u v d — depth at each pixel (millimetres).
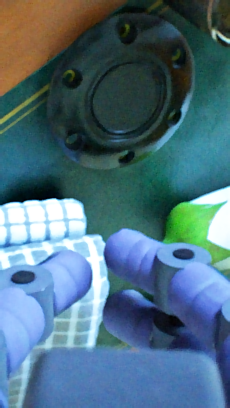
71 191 345
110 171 348
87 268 126
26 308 108
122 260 117
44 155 319
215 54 326
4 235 301
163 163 363
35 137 309
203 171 384
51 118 289
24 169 320
